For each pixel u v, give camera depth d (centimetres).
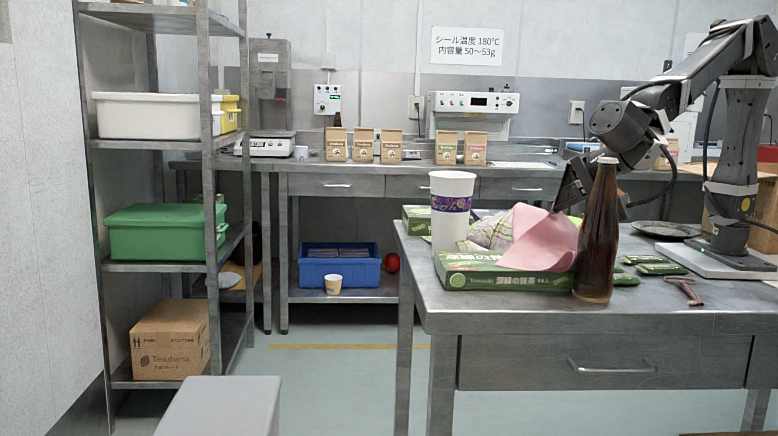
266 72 276.3
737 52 90.8
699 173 121.5
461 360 84.9
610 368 82.9
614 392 219.4
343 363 235.9
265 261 252.5
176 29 196.3
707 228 134.5
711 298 88.1
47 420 141.6
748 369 88.9
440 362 84.6
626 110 82.0
